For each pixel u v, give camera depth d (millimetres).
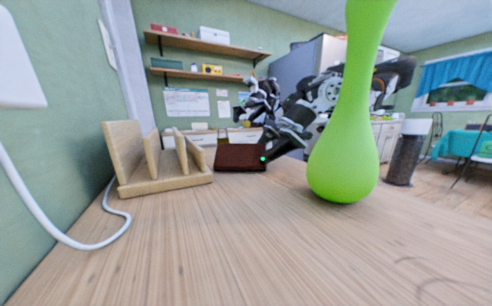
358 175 166
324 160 181
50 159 160
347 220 169
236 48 1564
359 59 155
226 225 164
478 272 112
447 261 121
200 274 113
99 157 268
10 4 146
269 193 230
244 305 94
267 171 321
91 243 143
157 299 98
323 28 2169
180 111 1688
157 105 1588
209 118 1847
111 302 97
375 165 169
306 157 1684
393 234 149
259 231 155
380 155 2641
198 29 1447
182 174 257
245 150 326
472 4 1777
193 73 1473
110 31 451
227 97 1868
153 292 102
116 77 467
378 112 2715
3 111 122
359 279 108
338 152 171
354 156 165
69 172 185
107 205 204
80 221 173
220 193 232
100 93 322
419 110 3138
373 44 149
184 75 1538
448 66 2689
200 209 193
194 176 252
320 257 126
